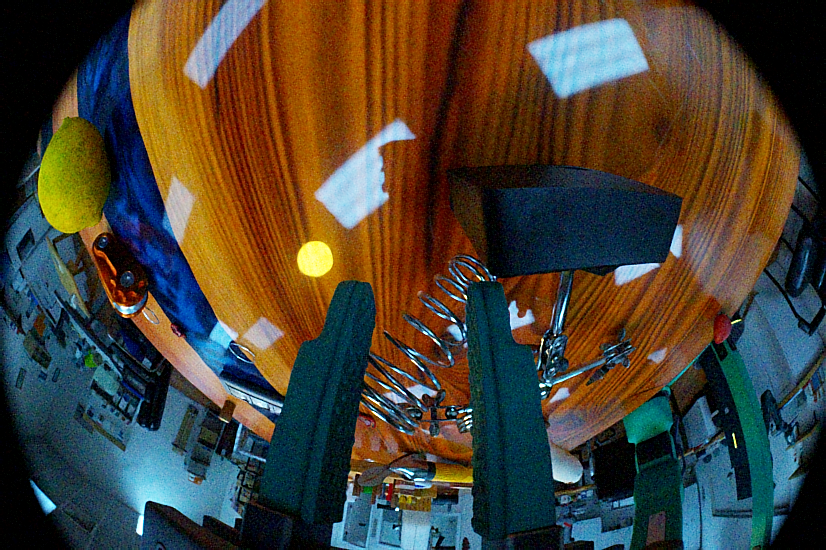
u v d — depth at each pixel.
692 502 1.888
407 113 0.080
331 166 0.097
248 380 0.288
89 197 0.053
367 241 0.126
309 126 0.083
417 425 0.085
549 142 0.080
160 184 0.094
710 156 0.052
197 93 0.060
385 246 0.128
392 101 0.076
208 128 0.076
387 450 0.456
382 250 0.129
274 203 0.111
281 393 0.299
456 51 0.059
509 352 0.061
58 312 0.801
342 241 0.127
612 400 0.243
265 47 0.052
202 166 0.091
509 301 0.147
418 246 0.126
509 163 0.090
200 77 0.054
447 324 0.167
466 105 0.075
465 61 0.061
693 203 0.075
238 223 0.120
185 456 3.193
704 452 1.802
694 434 1.911
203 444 3.753
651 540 0.147
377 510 4.844
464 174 0.067
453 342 0.107
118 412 1.587
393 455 0.488
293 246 0.131
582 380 0.209
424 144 0.089
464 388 0.230
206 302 0.177
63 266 0.303
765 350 0.538
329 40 0.055
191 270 0.149
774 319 0.444
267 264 0.142
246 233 0.125
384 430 0.353
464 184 0.056
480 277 0.097
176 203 0.106
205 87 0.059
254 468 3.105
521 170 0.067
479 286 0.079
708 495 1.516
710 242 0.086
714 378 0.837
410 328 0.173
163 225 0.118
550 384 0.135
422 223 0.116
